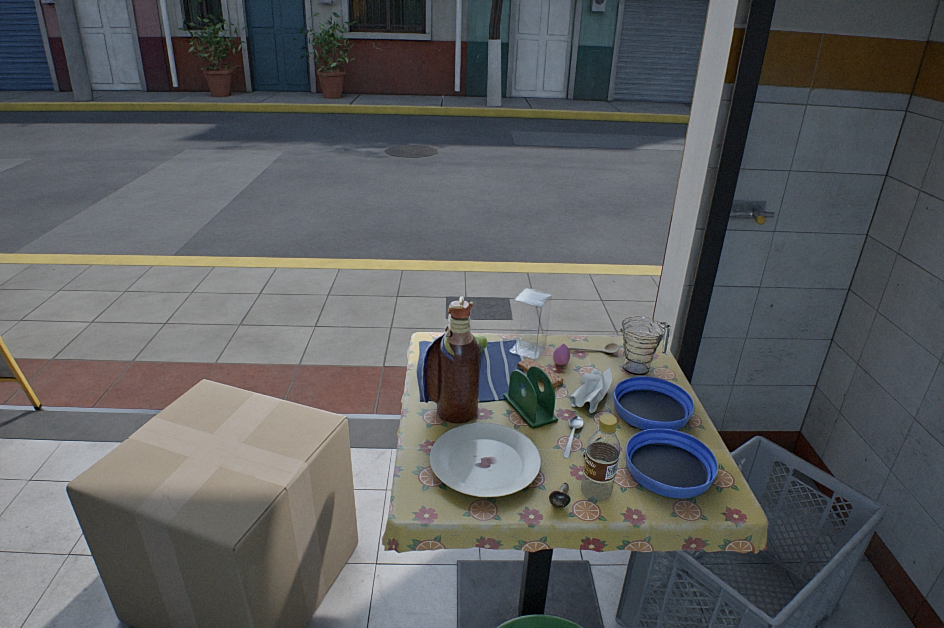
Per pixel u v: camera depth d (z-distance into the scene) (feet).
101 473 4.873
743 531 3.614
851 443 6.799
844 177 6.303
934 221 5.621
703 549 3.660
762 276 6.829
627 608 5.612
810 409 7.632
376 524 6.727
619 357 5.277
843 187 6.353
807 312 7.045
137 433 5.331
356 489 7.203
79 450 7.595
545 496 3.782
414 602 5.862
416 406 4.571
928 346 5.679
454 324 4.103
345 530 6.040
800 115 6.005
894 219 6.171
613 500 3.765
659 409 4.587
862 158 6.212
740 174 6.279
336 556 5.941
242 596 4.519
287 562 5.032
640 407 4.604
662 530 3.599
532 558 5.181
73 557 6.139
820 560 5.927
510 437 4.212
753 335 7.174
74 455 7.509
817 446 7.456
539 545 3.617
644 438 4.225
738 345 7.236
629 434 4.345
